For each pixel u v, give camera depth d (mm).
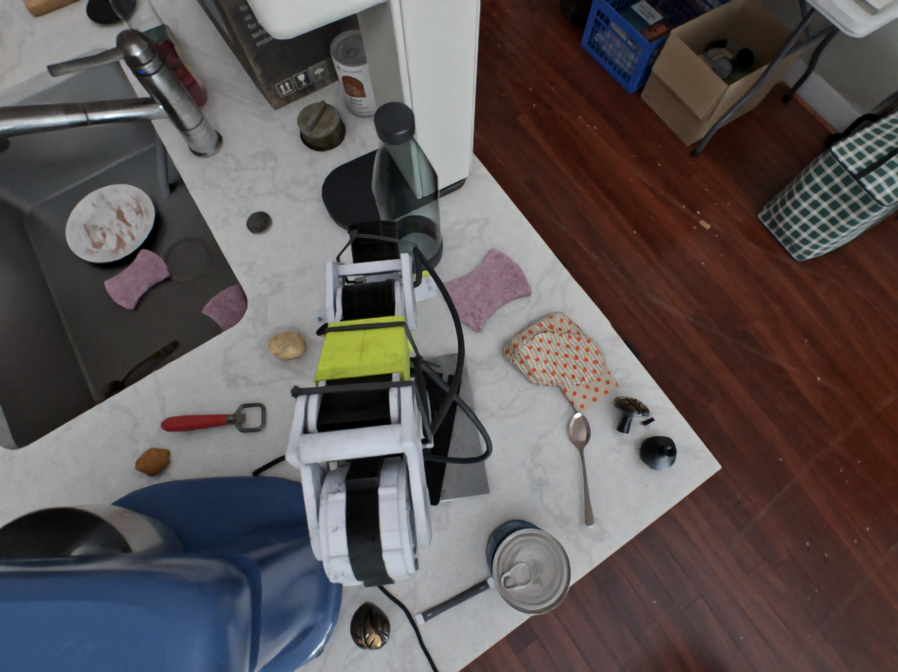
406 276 427
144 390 663
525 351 652
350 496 296
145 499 586
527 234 745
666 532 1461
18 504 614
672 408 663
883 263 1757
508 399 665
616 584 1414
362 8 419
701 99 1714
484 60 2036
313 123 754
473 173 779
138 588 282
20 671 263
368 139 798
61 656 265
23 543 472
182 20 880
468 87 577
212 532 574
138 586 283
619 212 1809
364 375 332
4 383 718
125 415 652
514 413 659
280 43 716
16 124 585
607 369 668
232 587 316
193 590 289
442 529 612
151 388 664
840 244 1654
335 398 314
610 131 1927
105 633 269
